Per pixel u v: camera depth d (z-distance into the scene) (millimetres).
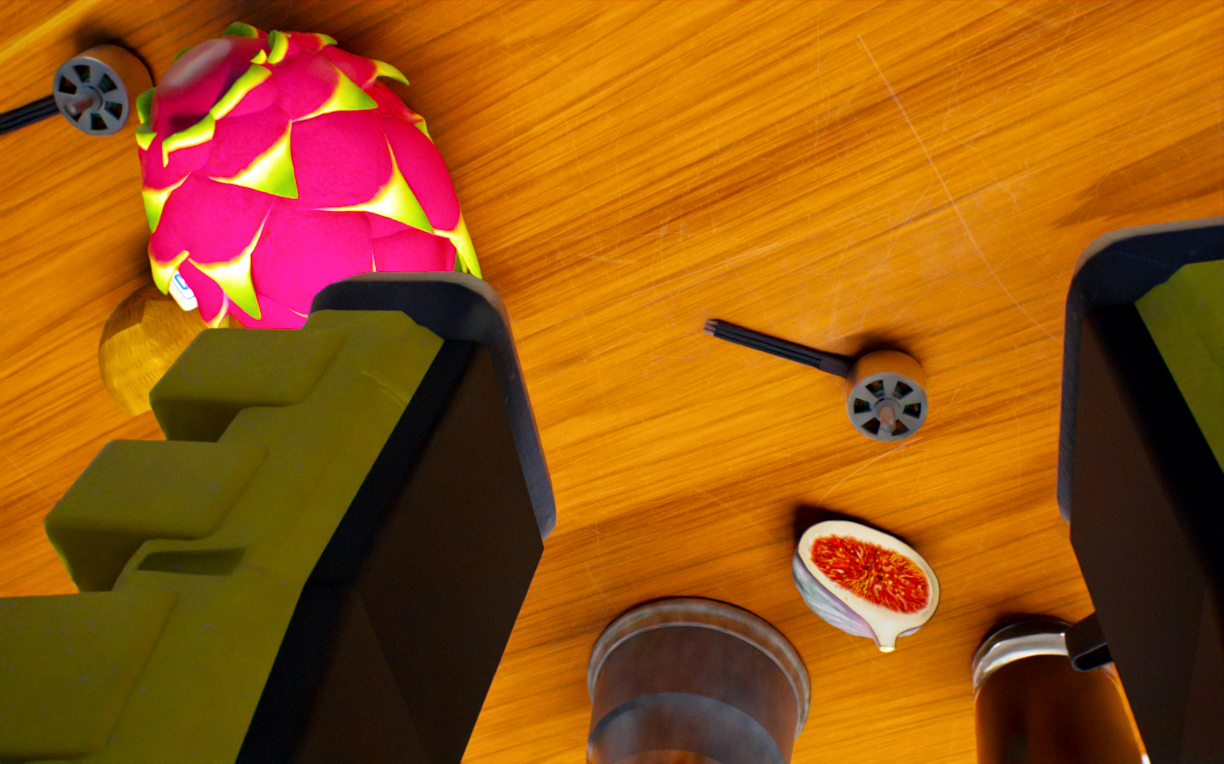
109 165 455
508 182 432
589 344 457
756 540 485
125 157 452
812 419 456
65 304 487
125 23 428
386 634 65
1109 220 404
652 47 402
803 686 508
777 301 437
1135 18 375
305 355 75
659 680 473
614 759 459
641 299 445
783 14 391
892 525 472
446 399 73
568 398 469
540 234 440
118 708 56
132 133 447
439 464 71
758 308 439
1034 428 443
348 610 61
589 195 430
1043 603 477
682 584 501
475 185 435
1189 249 70
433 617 70
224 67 348
